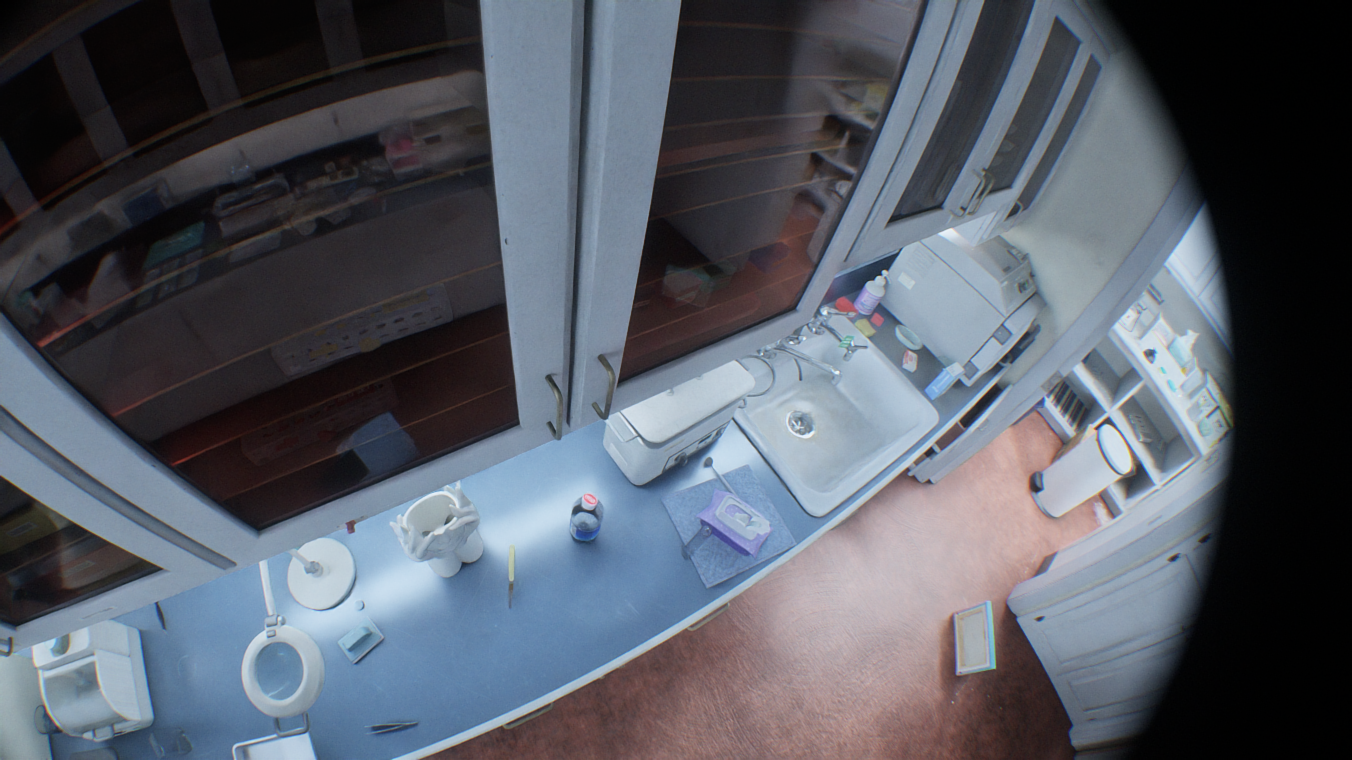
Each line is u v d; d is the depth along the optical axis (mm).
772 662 1592
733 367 1046
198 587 965
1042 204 1059
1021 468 2024
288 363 455
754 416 1477
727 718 1479
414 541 829
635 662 1624
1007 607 1582
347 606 966
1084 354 1101
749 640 1651
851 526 1911
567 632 943
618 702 1537
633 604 976
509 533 1077
